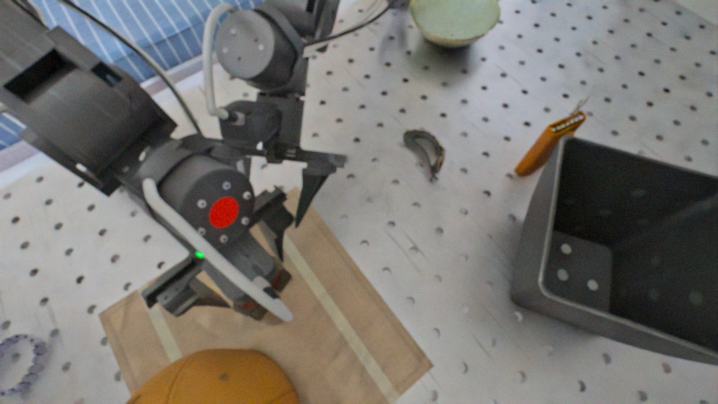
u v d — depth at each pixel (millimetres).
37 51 214
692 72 641
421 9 678
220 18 1209
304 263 499
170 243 516
